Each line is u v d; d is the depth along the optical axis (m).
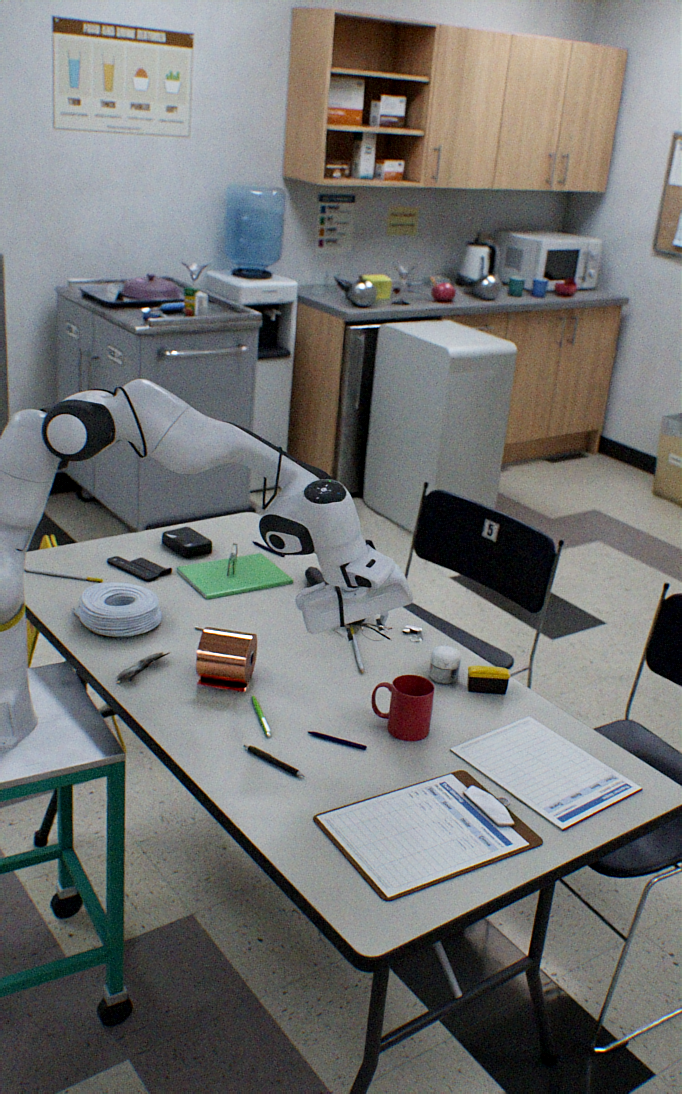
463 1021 2.413
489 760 2.028
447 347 4.597
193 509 4.510
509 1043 2.369
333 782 1.929
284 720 2.098
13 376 4.748
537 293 5.709
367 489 5.220
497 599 4.430
